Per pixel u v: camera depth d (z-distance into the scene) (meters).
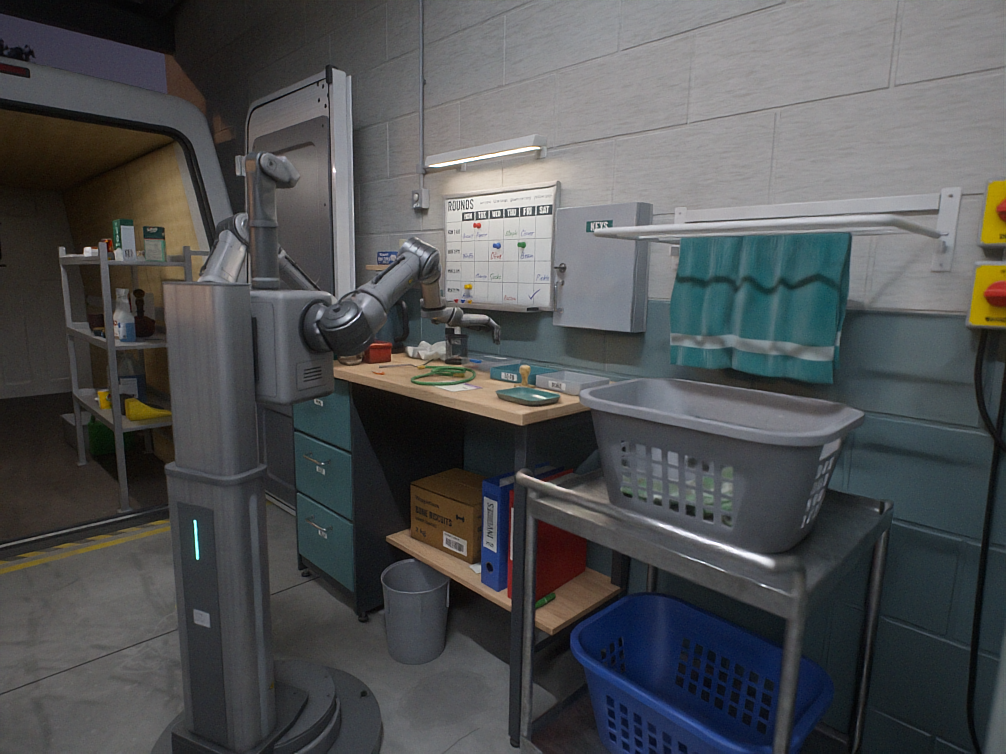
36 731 1.529
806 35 1.315
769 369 1.301
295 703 1.430
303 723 1.388
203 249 3.239
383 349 2.034
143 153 3.601
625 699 1.219
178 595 1.282
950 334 1.186
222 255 1.513
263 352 1.257
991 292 1.073
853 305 1.303
